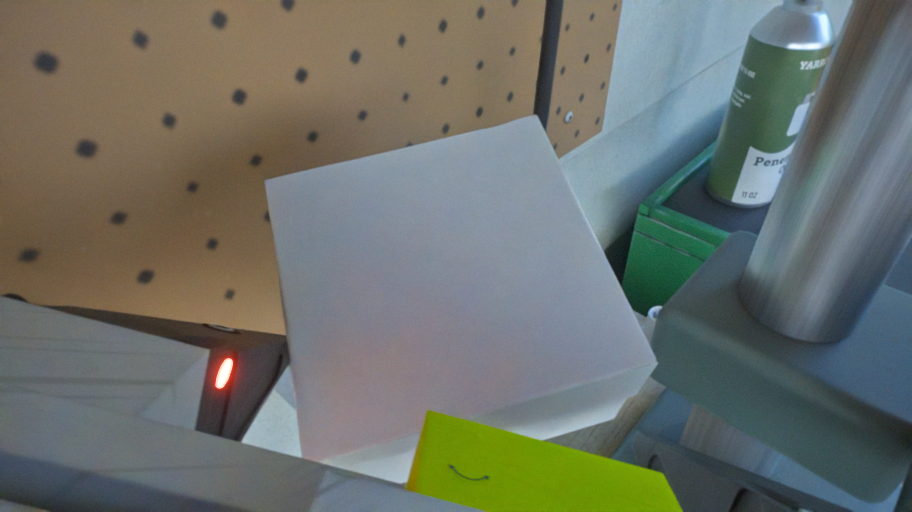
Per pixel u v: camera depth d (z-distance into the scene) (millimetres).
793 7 490
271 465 66
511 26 296
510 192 160
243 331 136
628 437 409
